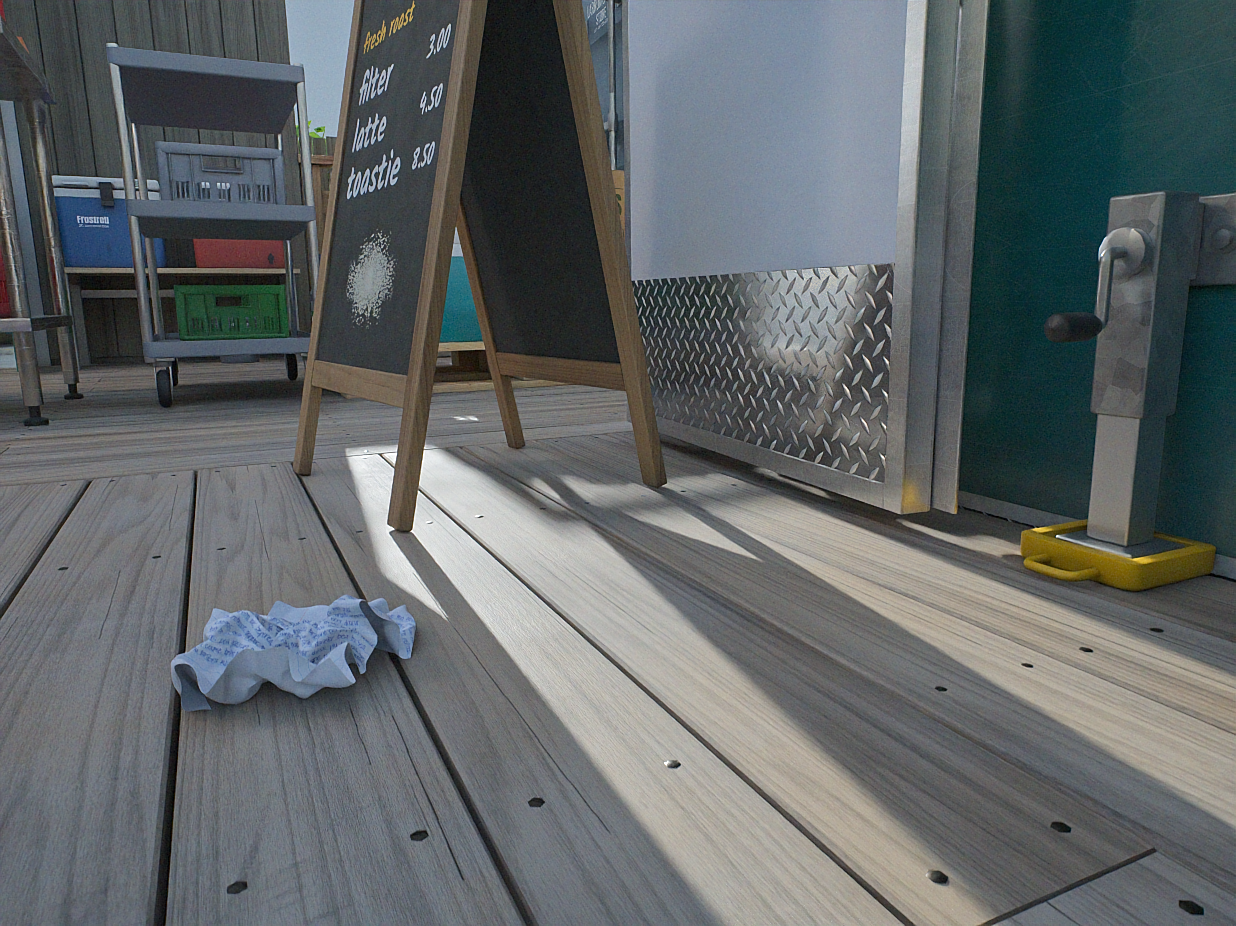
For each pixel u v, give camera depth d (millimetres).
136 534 1000
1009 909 372
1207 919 366
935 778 473
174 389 2705
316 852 416
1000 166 977
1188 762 485
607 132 3958
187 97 2350
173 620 726
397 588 797
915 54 857
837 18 968
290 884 394
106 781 482
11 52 1890
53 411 2179
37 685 606
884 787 465
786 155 1084
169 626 712
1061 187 911
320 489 1225
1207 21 769
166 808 472
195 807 455
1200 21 774
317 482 1273
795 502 1108
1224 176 767
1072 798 460
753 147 1156
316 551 919
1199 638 659
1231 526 788
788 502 1109
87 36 3706
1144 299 761
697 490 1185
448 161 954
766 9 1101
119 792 471
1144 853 410
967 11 846
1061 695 567
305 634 621
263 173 2253
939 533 955
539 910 375
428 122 1027
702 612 726
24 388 1902
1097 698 562
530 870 401
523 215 1263
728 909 373
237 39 3948
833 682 591
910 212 881
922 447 929
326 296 1294
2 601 781
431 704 566
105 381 3019
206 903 383
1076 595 755
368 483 1261
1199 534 815
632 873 397
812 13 1011
